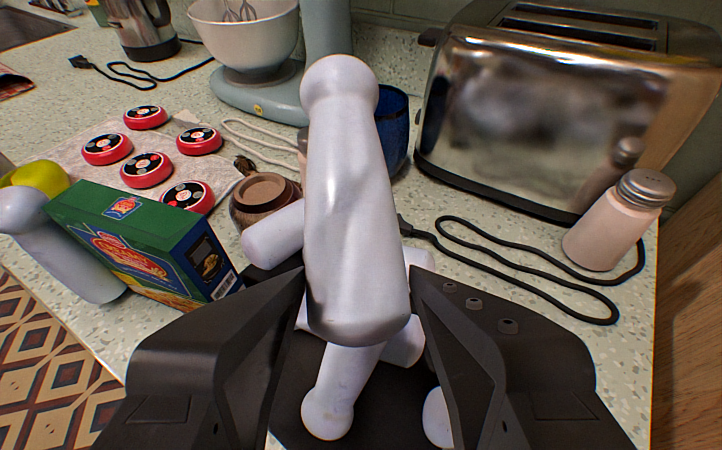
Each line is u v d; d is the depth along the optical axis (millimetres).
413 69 571
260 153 501
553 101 302
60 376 1157
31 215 241
